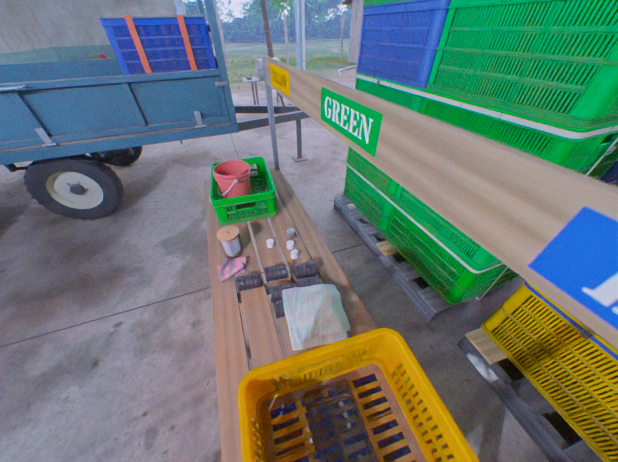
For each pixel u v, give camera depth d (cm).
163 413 101.6
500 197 28.0
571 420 84.9
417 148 38.2
